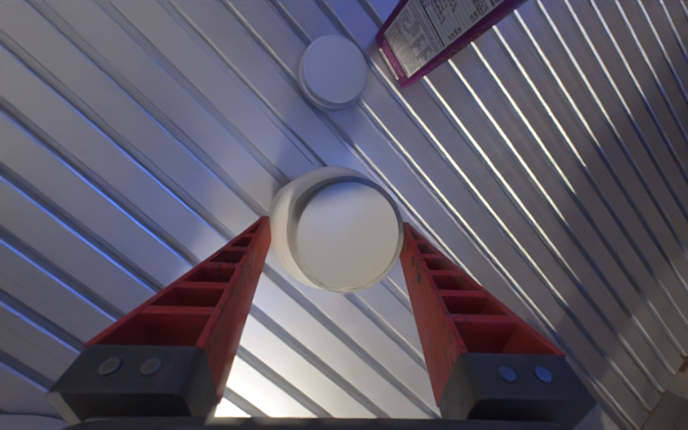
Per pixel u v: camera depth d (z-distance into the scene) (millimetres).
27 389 242
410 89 320
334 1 291
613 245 424
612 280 428
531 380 73
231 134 274
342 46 272
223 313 89
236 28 268
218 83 267
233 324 99
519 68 361
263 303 291
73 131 239
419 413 350
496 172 360
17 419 234
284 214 150
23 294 237
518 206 380
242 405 296
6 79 225
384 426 58
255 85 276
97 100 242
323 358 312
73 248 244
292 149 289
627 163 421
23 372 243
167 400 67
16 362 245
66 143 238
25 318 239
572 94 384
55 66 233
